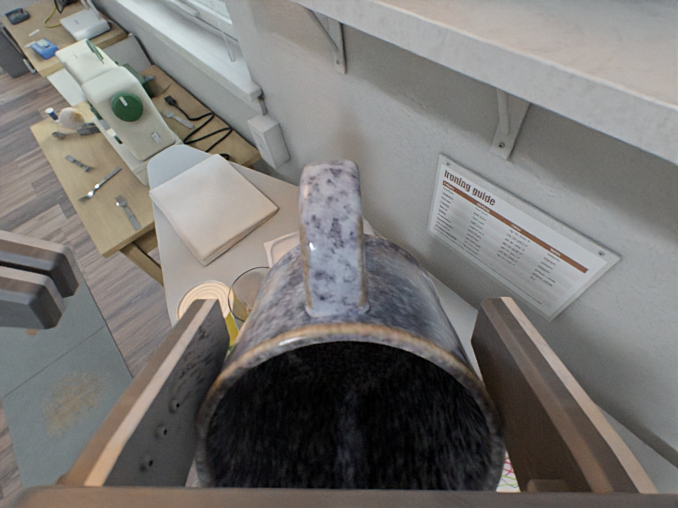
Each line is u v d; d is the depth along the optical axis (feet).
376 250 0.471
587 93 0.410
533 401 0.242
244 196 2.251
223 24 2.764
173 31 3.128
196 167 2.401
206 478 0.316
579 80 0.408
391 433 0.491
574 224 1.190
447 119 1.334
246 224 2.116
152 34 3.871
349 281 0.276
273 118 2.682
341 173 0.290
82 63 2.865
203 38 2.983
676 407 1.355
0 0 5.889
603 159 0.982
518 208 1.318
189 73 3.707
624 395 1.548
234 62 2.703
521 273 1.541
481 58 0.484
